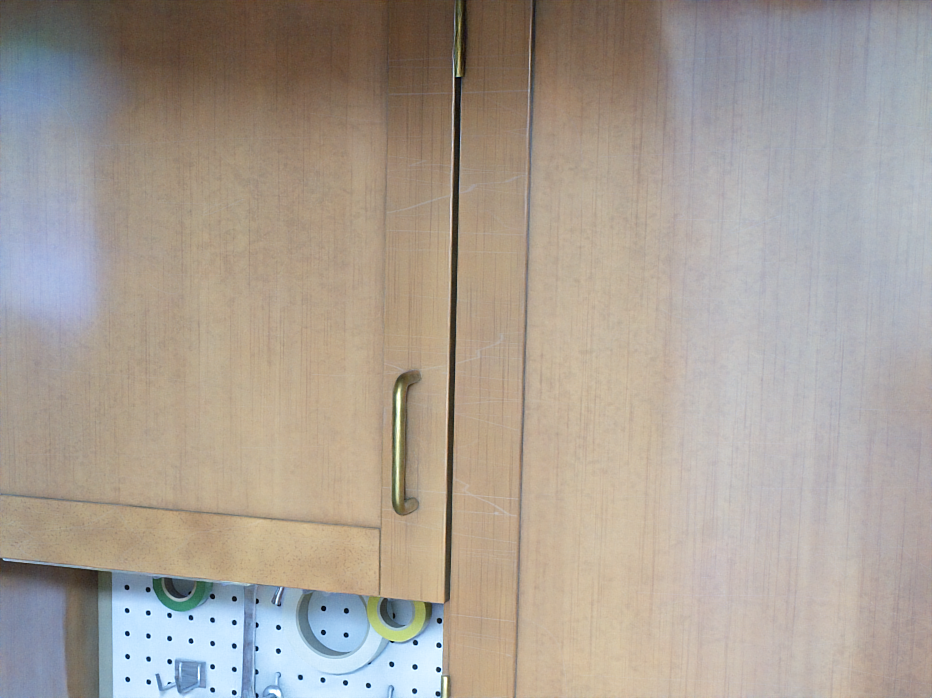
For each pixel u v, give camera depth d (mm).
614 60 1742
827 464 1734
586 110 1758
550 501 1830
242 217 1892
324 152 1852
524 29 1760
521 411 1820
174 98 1897
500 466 1835
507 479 1835
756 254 1726
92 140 1935
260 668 2521
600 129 1756
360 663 2427
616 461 1801
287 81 1853
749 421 1752
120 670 2595
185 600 2510
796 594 1763
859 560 1738
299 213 1871
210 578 1961
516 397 1819
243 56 1865
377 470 1886
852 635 1751
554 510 1830
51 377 1994
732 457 1763
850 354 1712
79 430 1993
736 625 1787
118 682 2599
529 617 1856
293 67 1849
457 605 1873
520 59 1765
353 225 1853
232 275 1906
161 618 2560
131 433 1973
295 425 1908
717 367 1755
